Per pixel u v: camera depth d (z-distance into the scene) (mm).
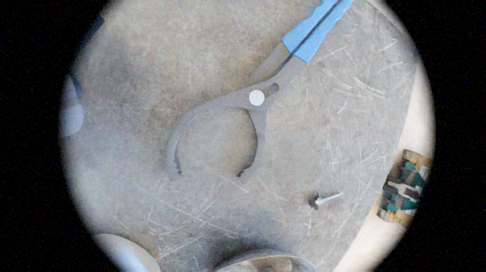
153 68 128
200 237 158
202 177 149
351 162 178
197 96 139
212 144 147
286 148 160
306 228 181
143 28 121
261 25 139
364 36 160
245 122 149
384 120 181
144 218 144
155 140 137
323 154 169
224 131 147
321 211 181
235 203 159
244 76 143
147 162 138
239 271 160
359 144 177
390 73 174
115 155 132
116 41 118
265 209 166
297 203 172
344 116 168
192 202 151
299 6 143
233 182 155
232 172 154
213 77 139
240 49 139
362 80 167
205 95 140
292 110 156
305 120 160
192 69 135
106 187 133
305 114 159
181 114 138
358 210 194
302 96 156
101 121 125
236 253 168
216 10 130
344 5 141
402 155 1325
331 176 175
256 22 138
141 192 141
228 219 160
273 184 163
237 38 138
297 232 179
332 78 159
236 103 136
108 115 126
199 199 152
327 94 160
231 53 139
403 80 181
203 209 154
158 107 134
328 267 204
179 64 132
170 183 145
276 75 139
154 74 129
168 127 138
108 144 129
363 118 173
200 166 147
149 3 118
